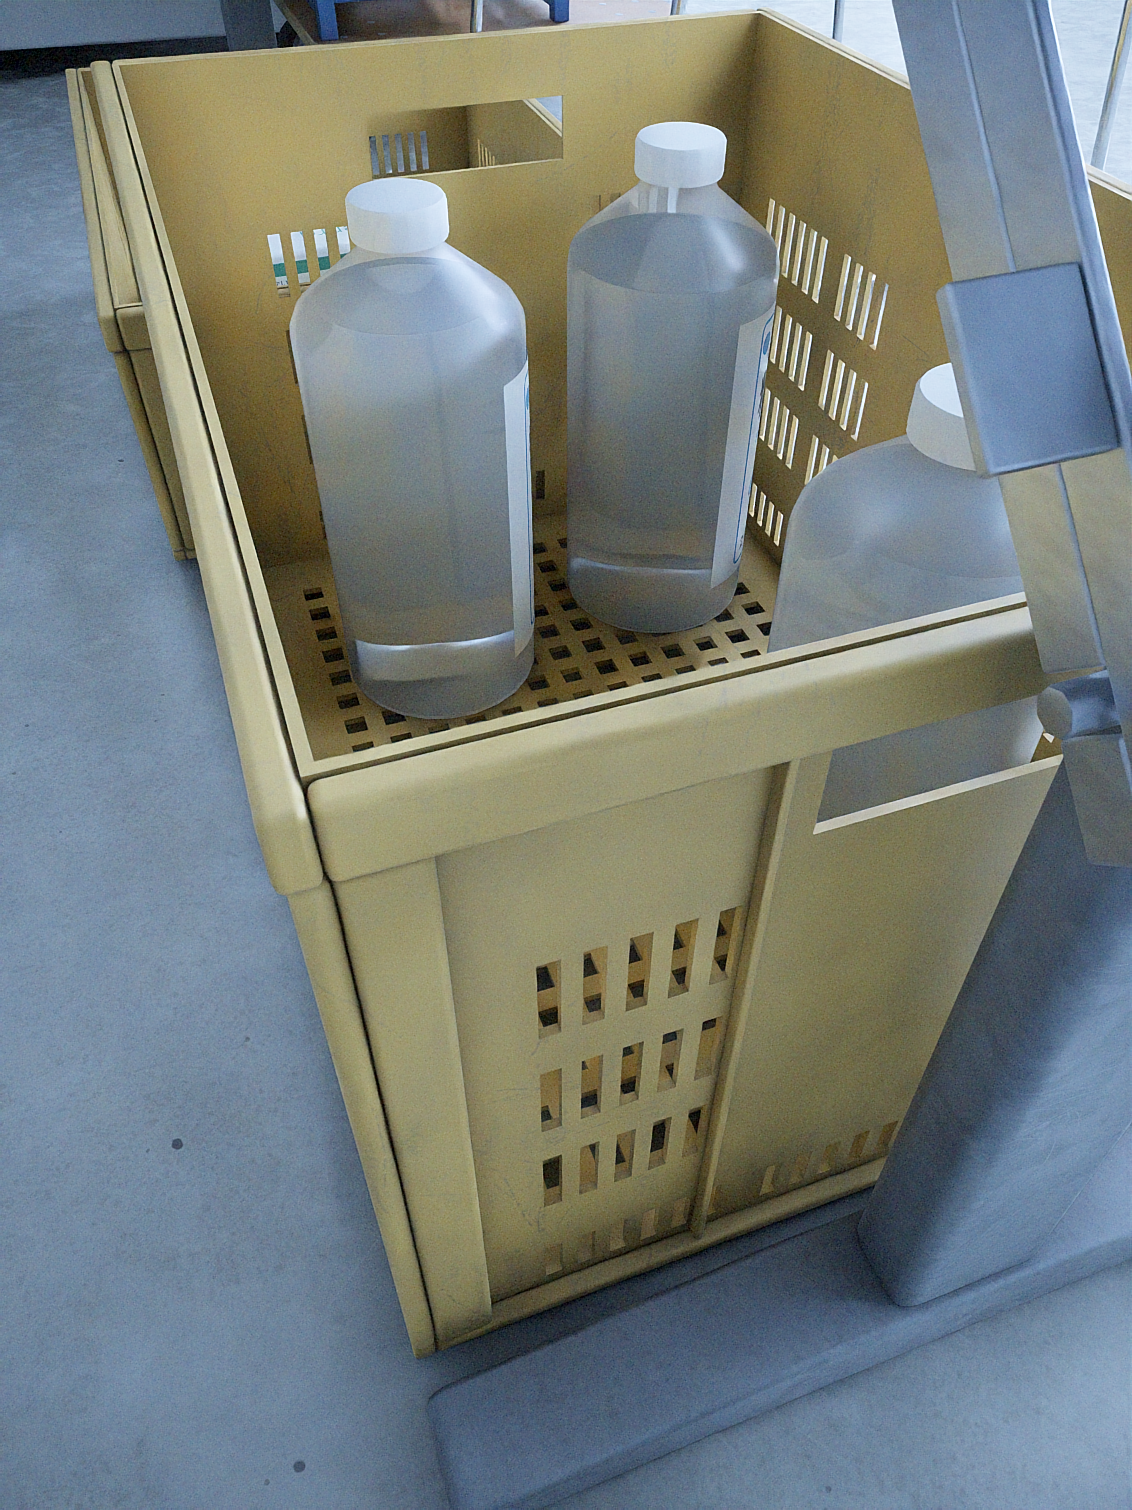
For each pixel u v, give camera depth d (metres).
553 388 0.754
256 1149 0.487
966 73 0.196
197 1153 0.485
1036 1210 0.362
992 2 0.187
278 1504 0.396
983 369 0.176
